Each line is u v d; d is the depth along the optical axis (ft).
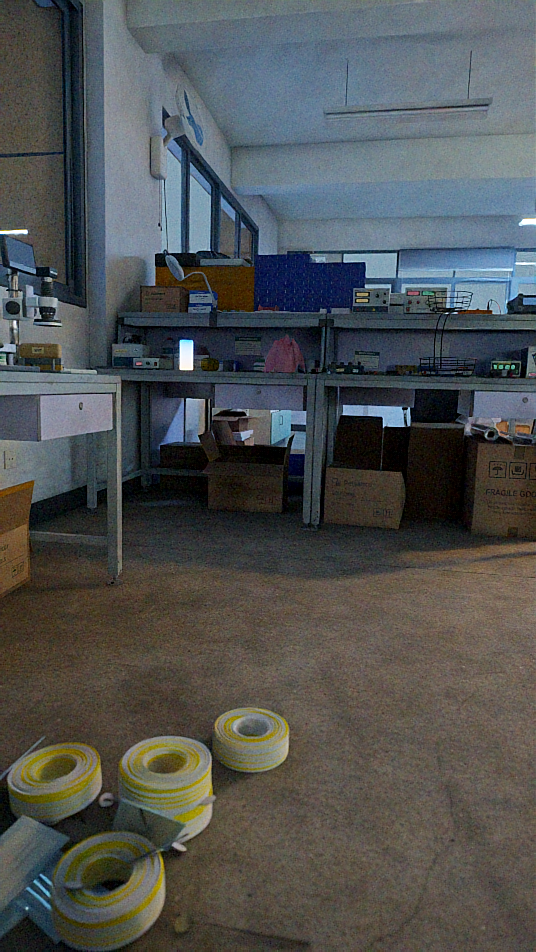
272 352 12.663
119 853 2.974
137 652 5.573
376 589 7.477
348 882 3.062
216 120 19.124
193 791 3.286
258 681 5.095
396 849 3.289
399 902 2.951
